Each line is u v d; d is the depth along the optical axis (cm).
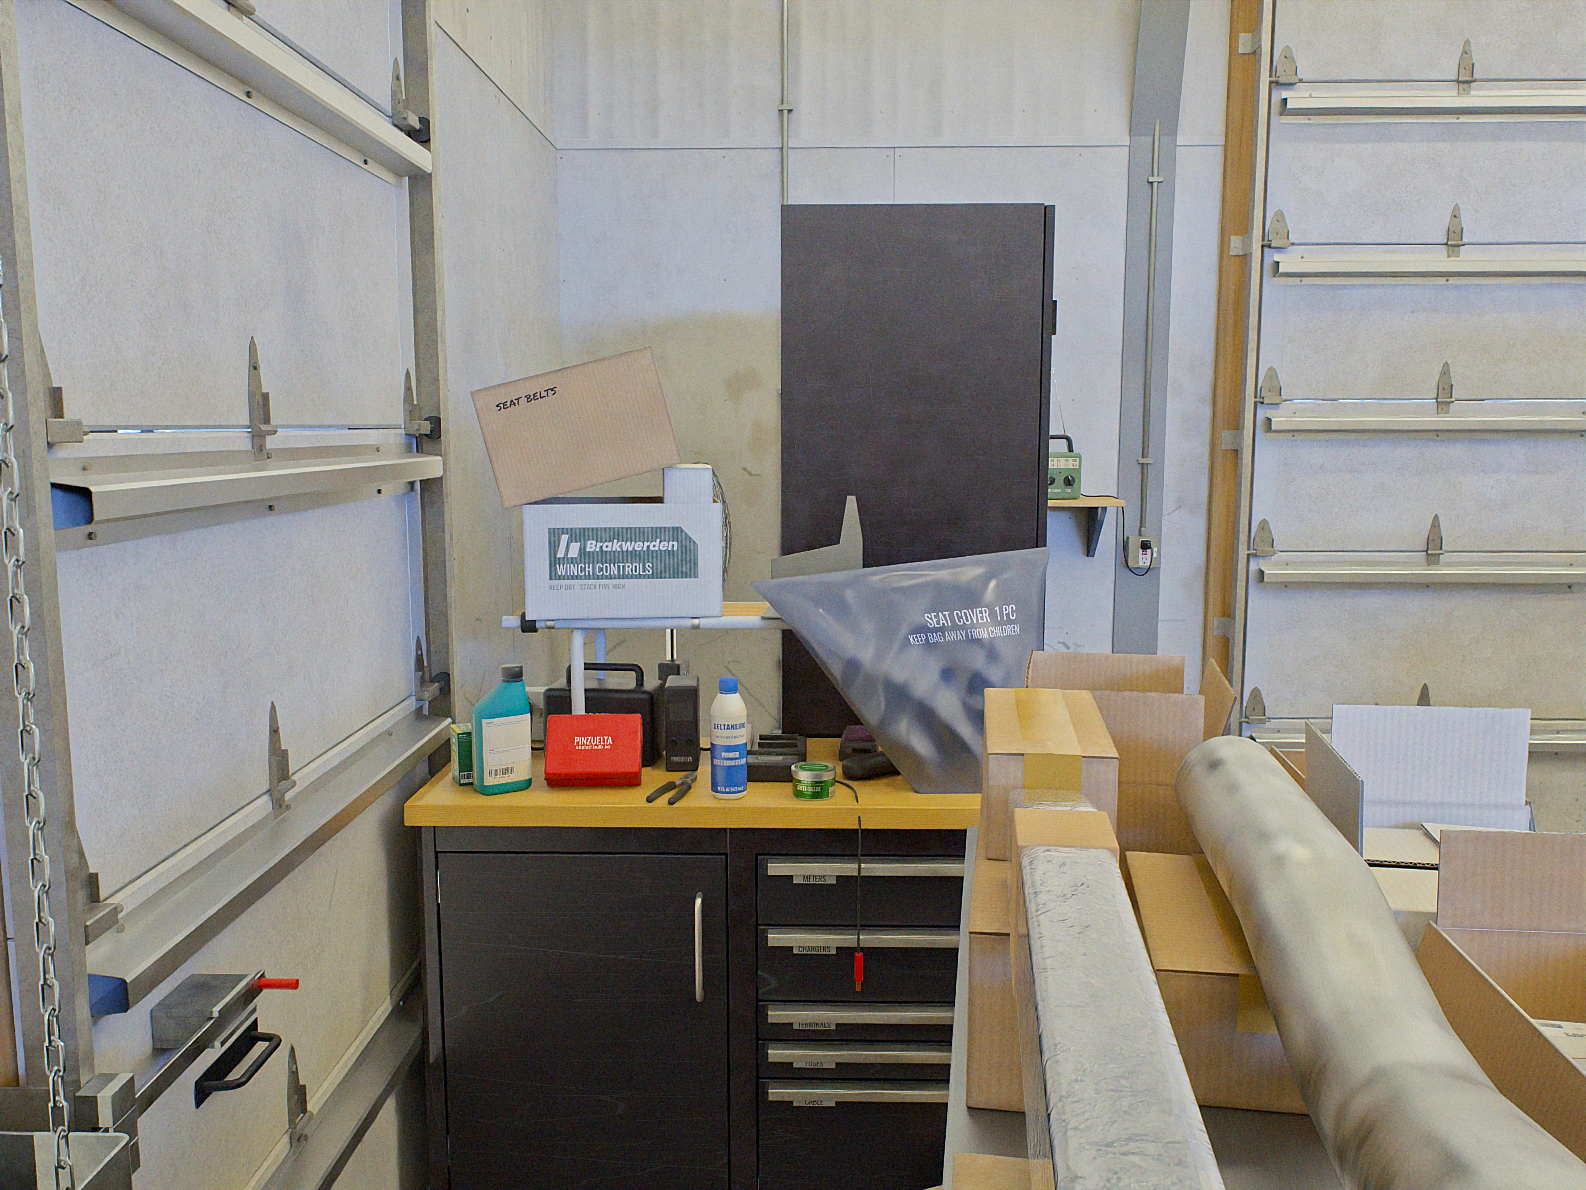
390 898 237.2
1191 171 423.6
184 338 159.5
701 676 449.8
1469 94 410.1
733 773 229.2
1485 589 430.8
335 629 209.8
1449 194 414.6
